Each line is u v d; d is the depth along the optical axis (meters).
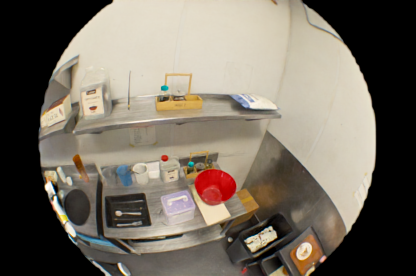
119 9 0.386
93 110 0.577
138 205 0.891
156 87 0.846
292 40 0.871
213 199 1.043
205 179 1.105
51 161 0.663
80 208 0.637
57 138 0.644
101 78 0.522
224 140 1.319
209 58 0.851
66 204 0.572
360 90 0.387
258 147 1.567
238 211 0.981
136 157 1.083
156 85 0.839
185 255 1.268
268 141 1.429
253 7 0.655
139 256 1.104
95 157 0.923
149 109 0.758
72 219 0.505
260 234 1.177
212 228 1.395
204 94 0.984
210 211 0.959
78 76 0.544
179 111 0.776
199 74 0.898
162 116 0.709
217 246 1.419
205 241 1.254
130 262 0.977
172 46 0.725
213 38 0.771
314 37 0.630
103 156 0.952
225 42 0.811
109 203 0.816
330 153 0.776
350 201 0.506
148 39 0.641
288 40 0.905
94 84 0.555
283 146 1.244
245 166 1.690
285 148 1.222
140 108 0.758
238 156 1.527
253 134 1.417
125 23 0.500
